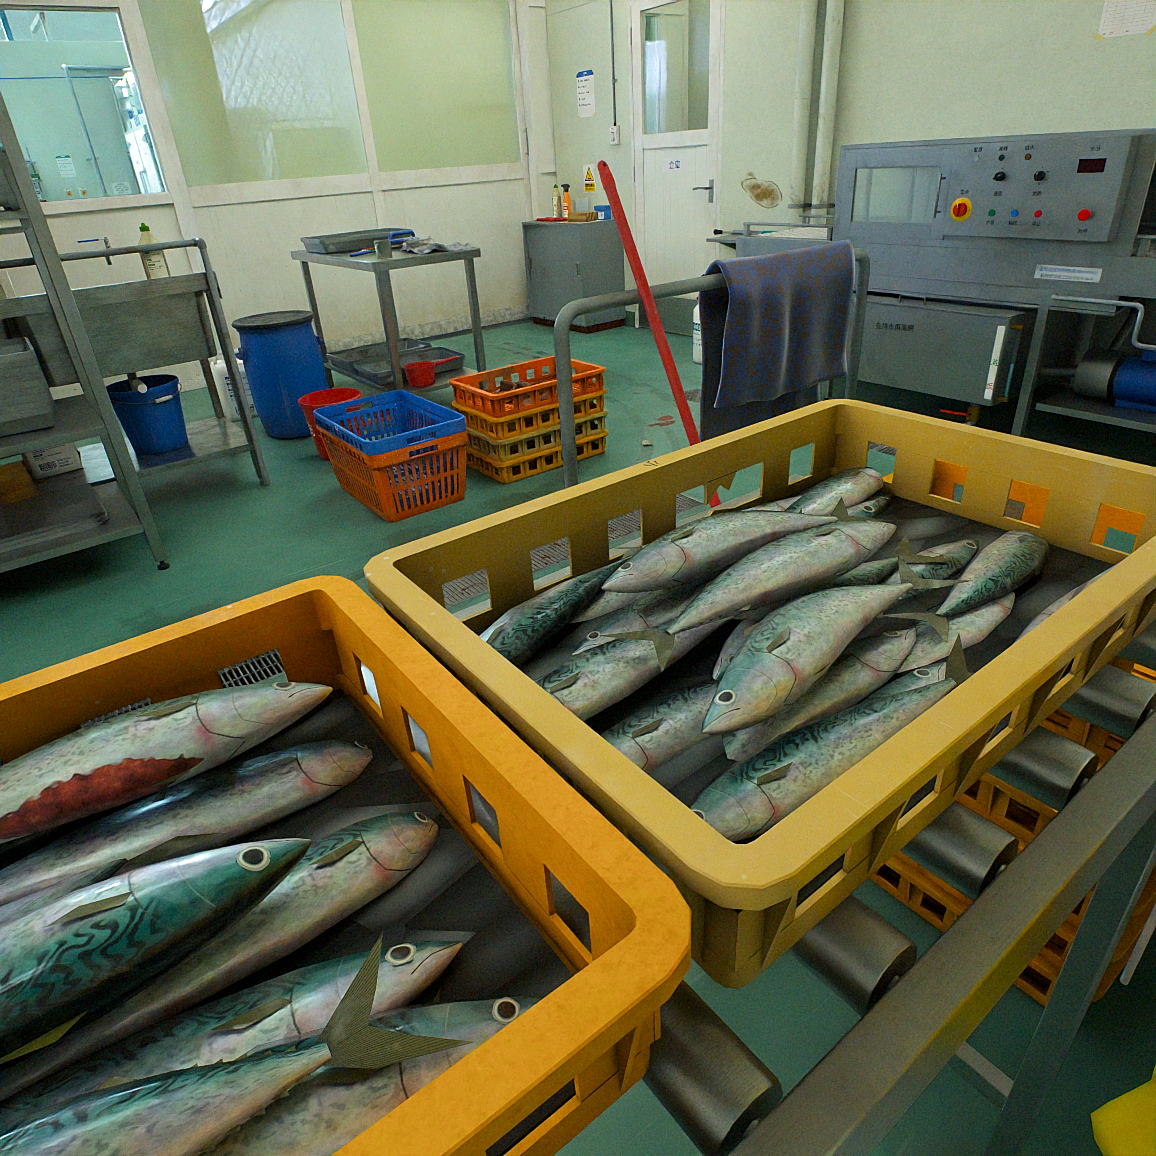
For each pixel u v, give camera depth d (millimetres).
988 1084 871
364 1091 299
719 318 1978
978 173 2961
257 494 3343
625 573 599
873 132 4012
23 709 457
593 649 556
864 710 481
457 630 485
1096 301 2809
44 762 422
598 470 3343
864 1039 354
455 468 3048
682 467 734
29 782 412
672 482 733
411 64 5362
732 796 423
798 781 433
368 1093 299
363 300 5753
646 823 336
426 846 436
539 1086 245
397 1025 322
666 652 525
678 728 506
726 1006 1219
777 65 4319
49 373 2882
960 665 516
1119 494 656
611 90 5403
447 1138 230
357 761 499
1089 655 532
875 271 3524
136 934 324
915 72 3741
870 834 395
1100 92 3178
